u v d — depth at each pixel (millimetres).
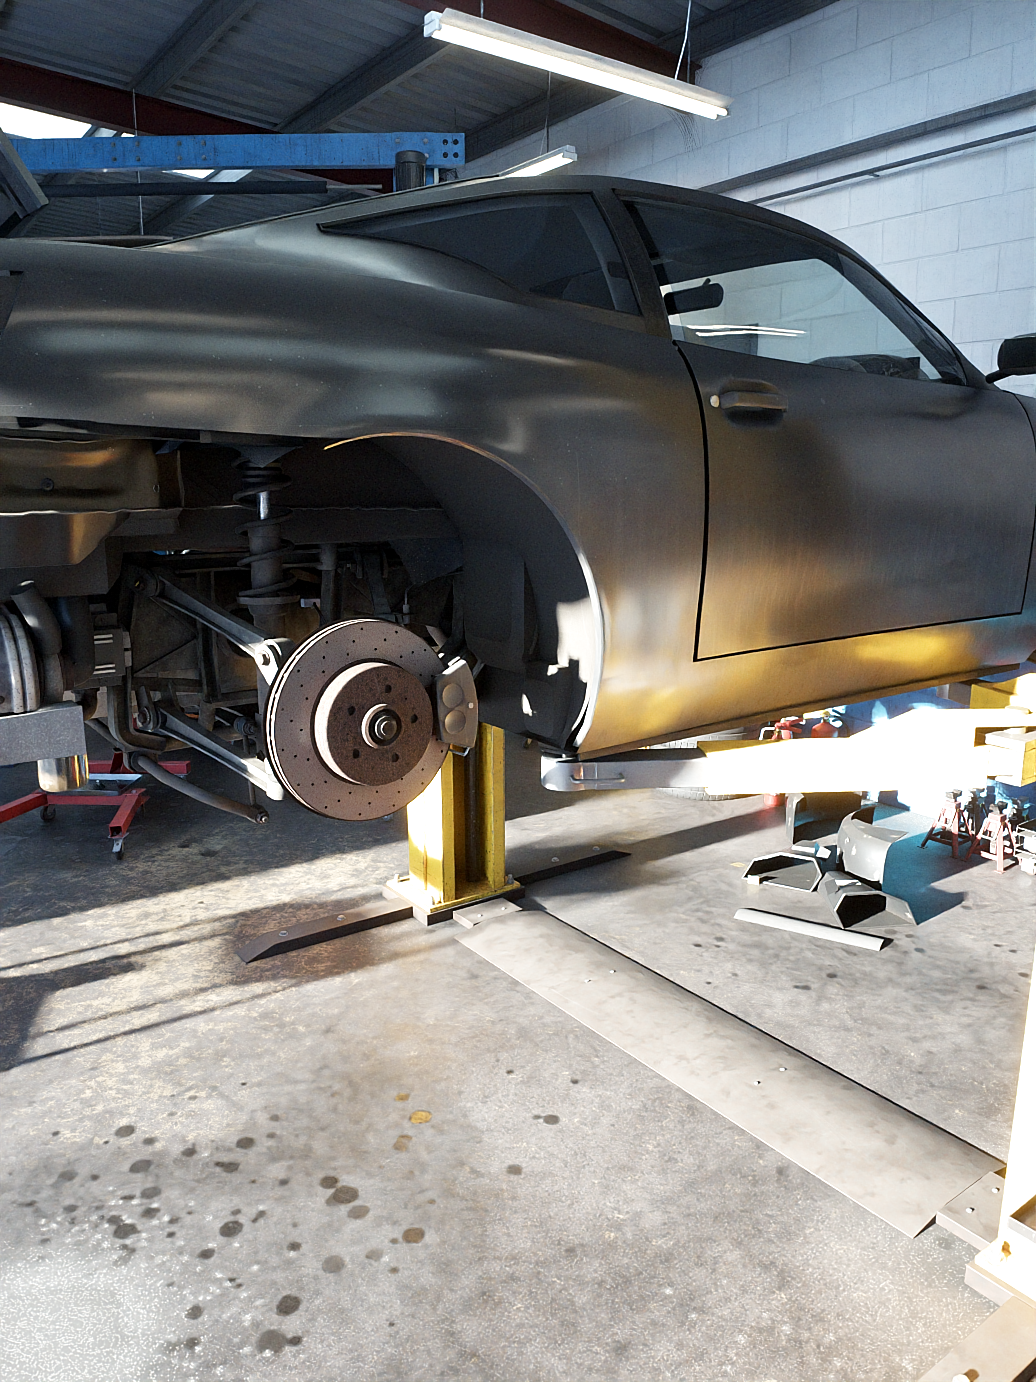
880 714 5709
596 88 6722
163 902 4414
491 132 7701
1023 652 2731
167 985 3686
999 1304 2224
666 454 1783
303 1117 2922
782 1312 2220
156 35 6463
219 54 6712
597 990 3594
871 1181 2614
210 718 1945
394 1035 3363
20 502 1363
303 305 1387
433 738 1734
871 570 2228
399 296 1494
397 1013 3503
